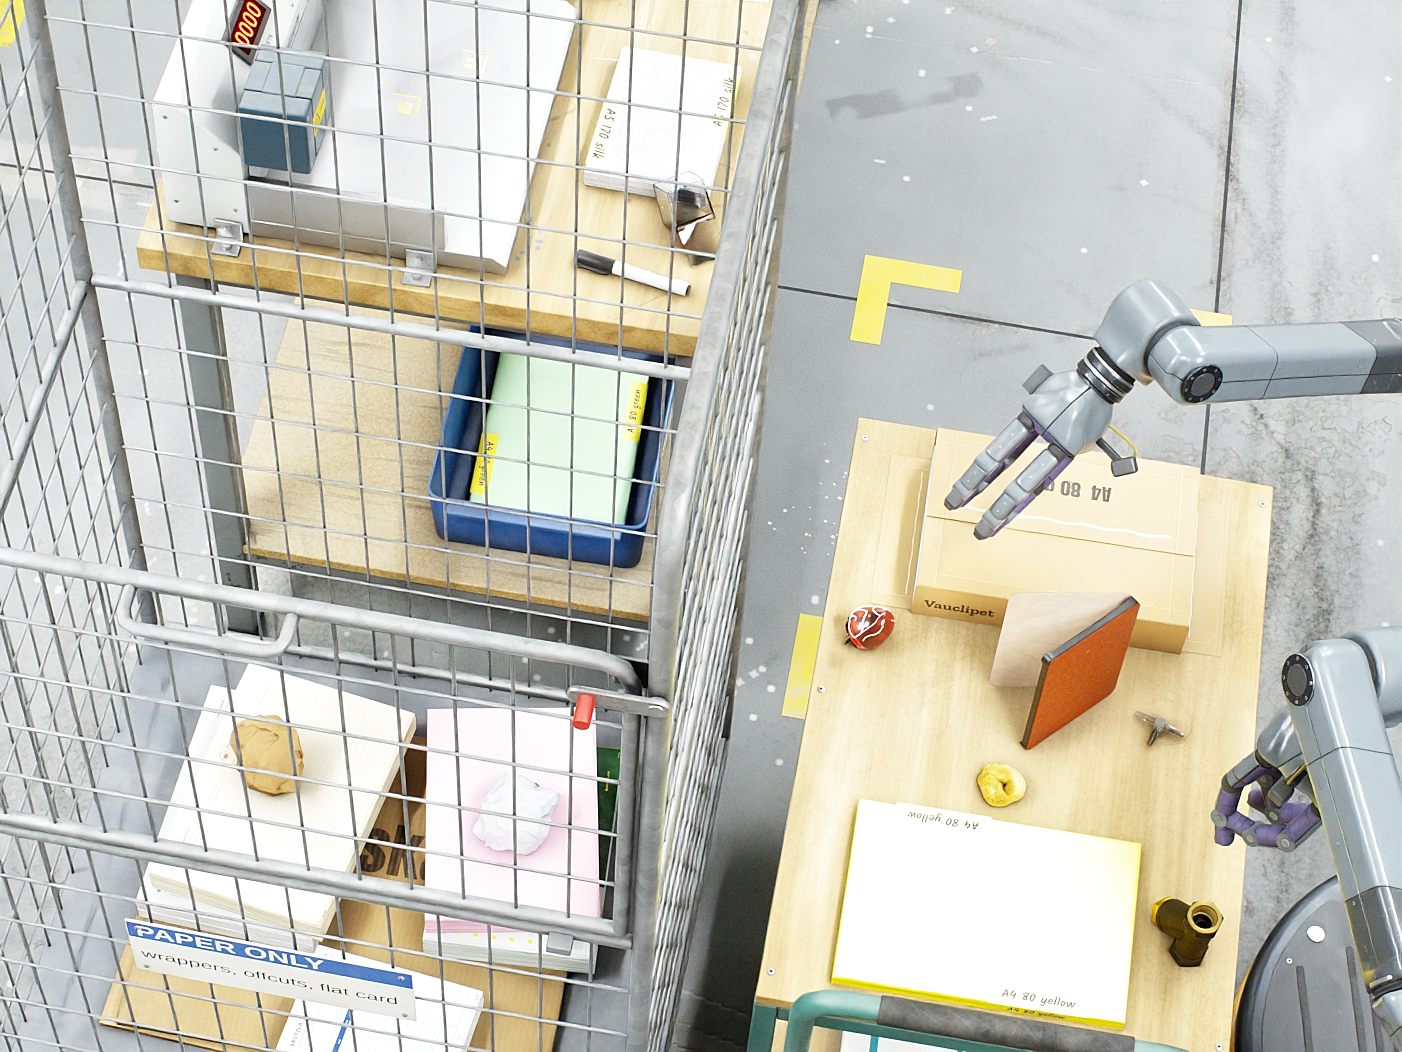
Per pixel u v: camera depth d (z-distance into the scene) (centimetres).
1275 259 454.0
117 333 436.2
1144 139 467.4
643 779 254.1
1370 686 258.0
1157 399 437.0
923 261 450.6
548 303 333.2
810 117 467.0
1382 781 254.6
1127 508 321.7
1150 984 294.5
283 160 324.5
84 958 354.9
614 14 360.2
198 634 240.6
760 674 406.3
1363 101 474.7
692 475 225.7
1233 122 470.5
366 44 350.6
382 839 364.5
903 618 319.0
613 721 377.6
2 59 467.8
